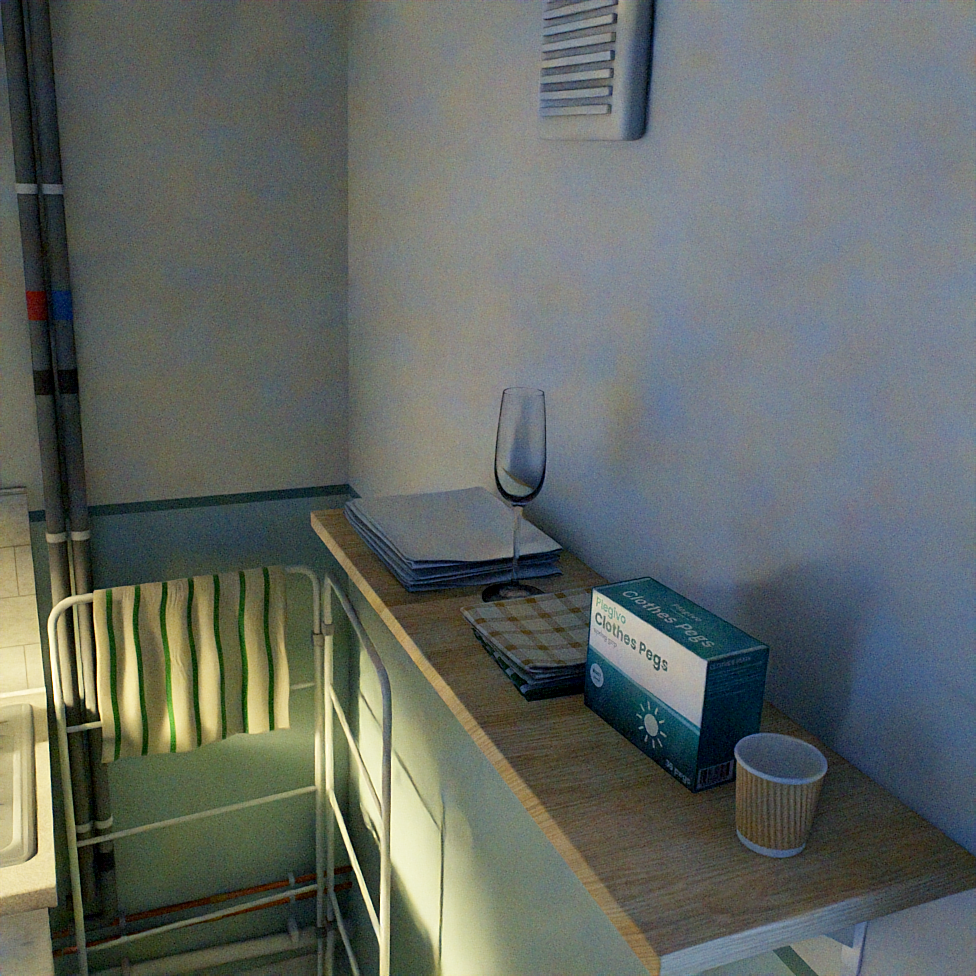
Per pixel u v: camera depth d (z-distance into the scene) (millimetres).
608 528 1188
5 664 2019
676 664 799
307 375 2099
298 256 2026
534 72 1265
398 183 1754
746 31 896
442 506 1334
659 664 817
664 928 657
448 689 945
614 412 1154
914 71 733
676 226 1016
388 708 1685
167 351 1982
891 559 790
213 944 2384
